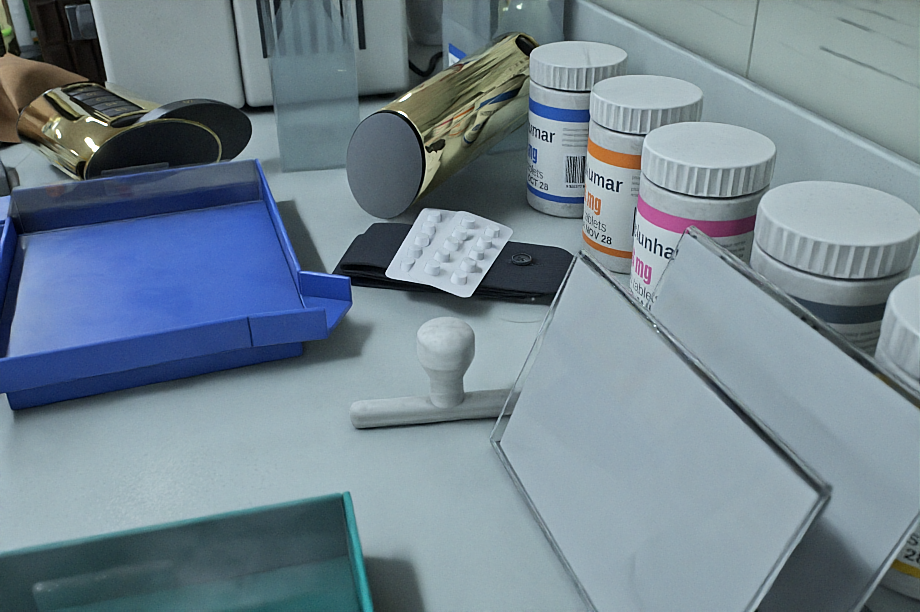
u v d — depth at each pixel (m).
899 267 0.343
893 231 0.342
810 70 0.538
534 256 0.524
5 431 0.410
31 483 0.379
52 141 0.624
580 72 0.545
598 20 0.780
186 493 0.372
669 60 0.674
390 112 0.530
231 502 0.367
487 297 0.509
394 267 0.504
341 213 0.610
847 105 0.512
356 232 0.584
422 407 0.403
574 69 0.545
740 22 0.599
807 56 0.539
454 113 0.546
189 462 0.389
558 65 0.547
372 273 0.513
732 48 0.613
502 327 0.481
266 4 0.747
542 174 0.589
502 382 0.437
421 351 0.385
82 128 0.612
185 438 0.403
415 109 0.532
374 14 0.777
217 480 0.379
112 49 0.730
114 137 0.591
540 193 0.597
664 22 0.695
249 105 0.816
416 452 0.393
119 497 0.371
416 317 0.491
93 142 0.593
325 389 0.434
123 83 0.745
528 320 0.486
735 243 0.423
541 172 0.589
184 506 0.366
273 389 0.435
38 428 0.411
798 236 0.344
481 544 0.345
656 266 0.440
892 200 0.367
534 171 0.595
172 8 0.728
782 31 0.558
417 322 0.486
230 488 0.374
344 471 0.383
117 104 0.647
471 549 0.343
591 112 0.504
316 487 0.374
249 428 0.409
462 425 0.408
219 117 0.645
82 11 0.732
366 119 0.549
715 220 0.415
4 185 0.639
